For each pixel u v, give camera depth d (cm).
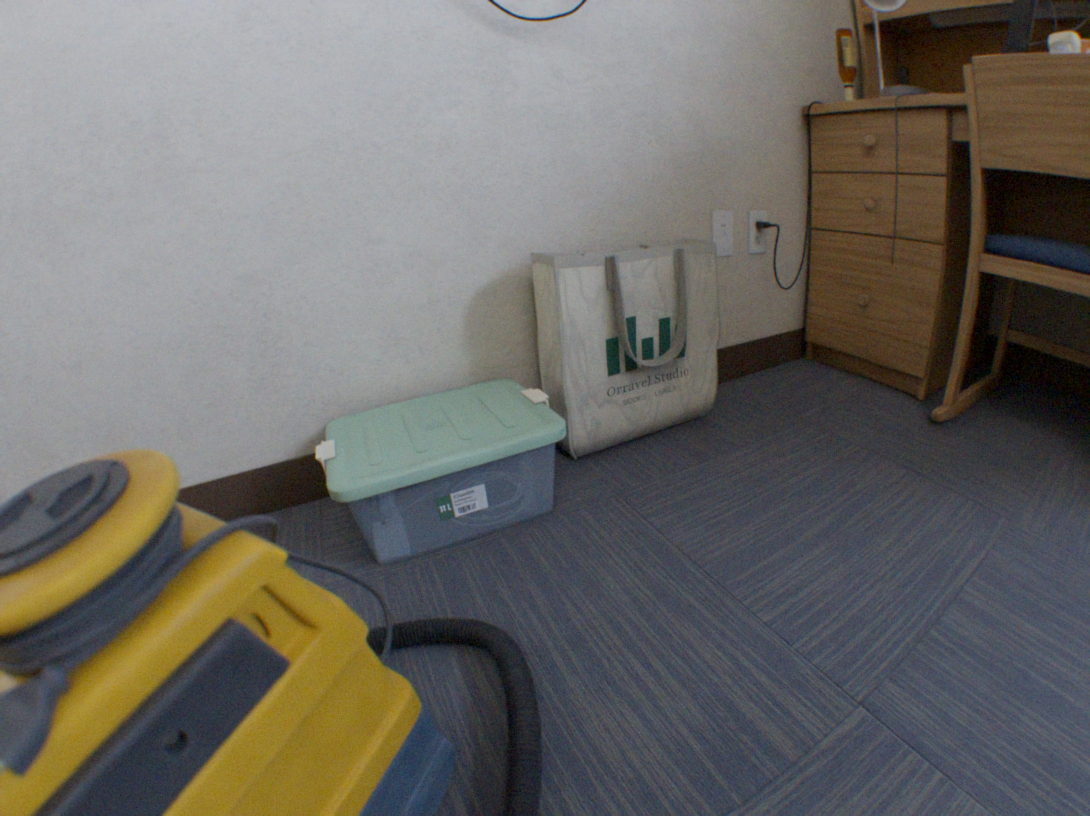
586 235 90.7
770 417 100.7
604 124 83.8
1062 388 95.6
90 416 58.1
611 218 91.7
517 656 46.2
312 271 70.5
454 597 59.6
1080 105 40.0
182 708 13.9
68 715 9.6
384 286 77.0
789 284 122.3
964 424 86.7
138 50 43.3
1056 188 79.9
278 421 75.7
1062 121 44.5
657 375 91.4
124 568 14.3
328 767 22.0
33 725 7.8
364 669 26.6
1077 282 54.4
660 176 93.2
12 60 31.2
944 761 28.3
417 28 62.9
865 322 108.6
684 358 93.1
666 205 96.3
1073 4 47.6
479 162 76.6
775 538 64.4
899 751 31.1
